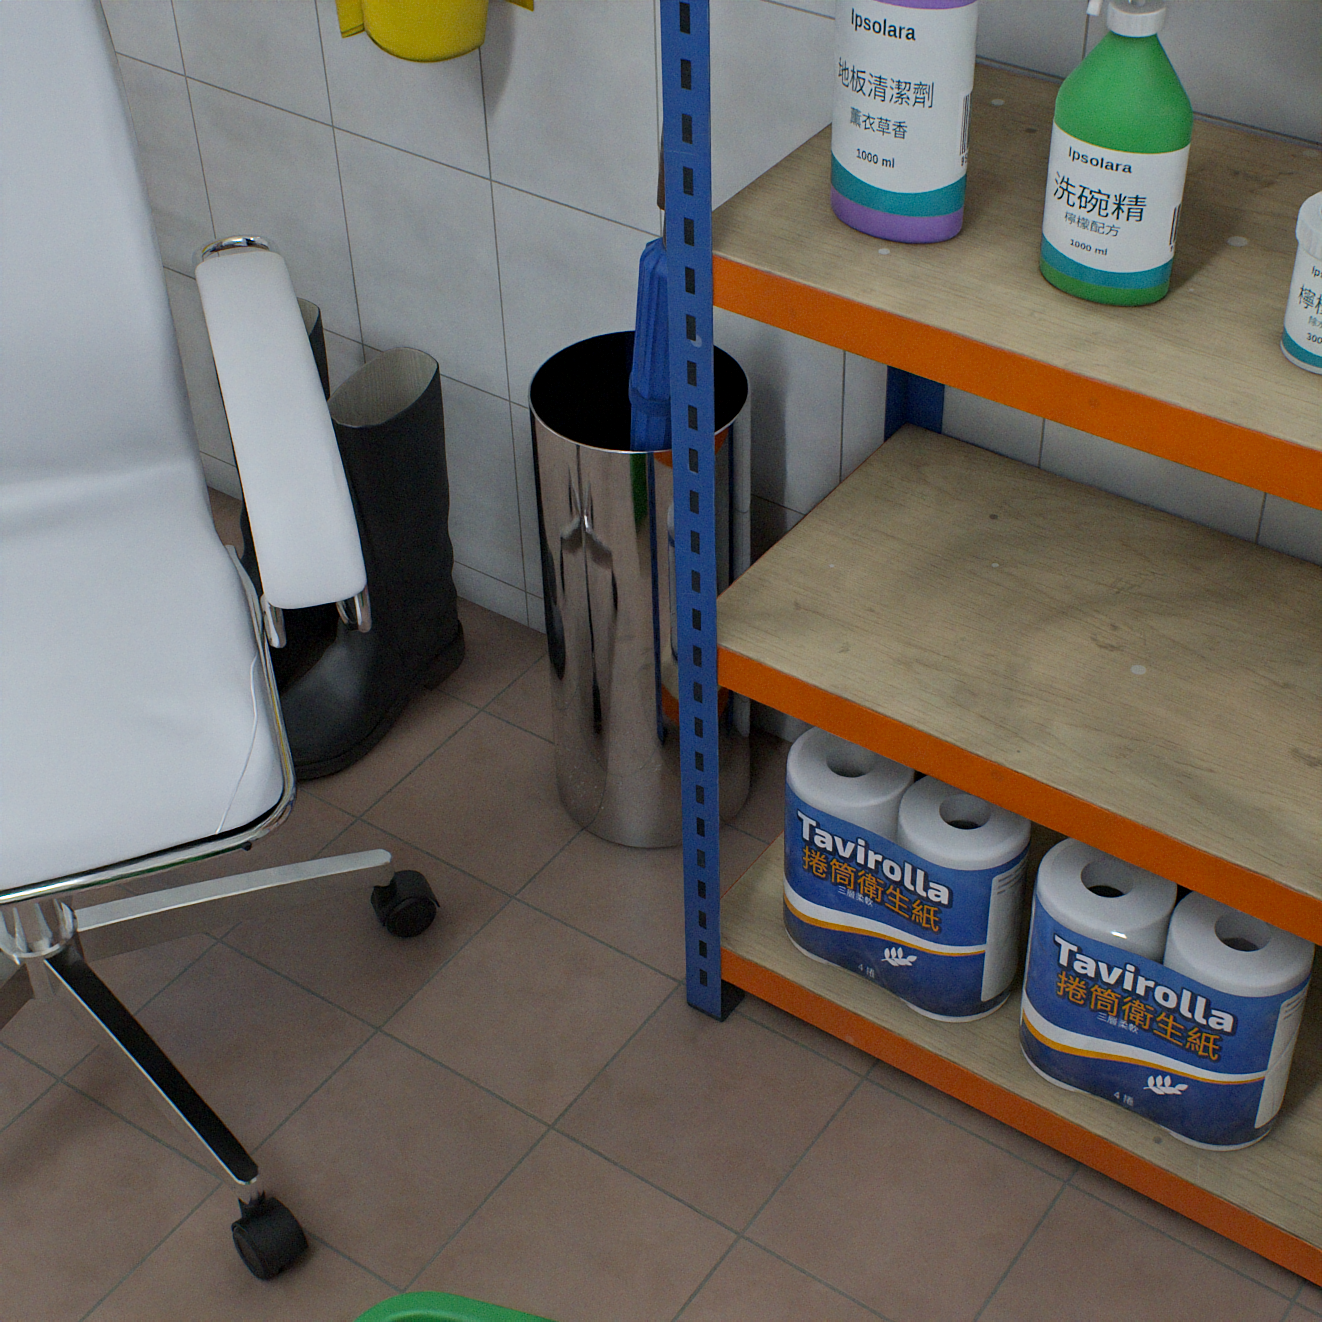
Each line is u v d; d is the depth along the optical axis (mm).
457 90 2106
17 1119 1989
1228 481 1834
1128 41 1377
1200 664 1730
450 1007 2073
